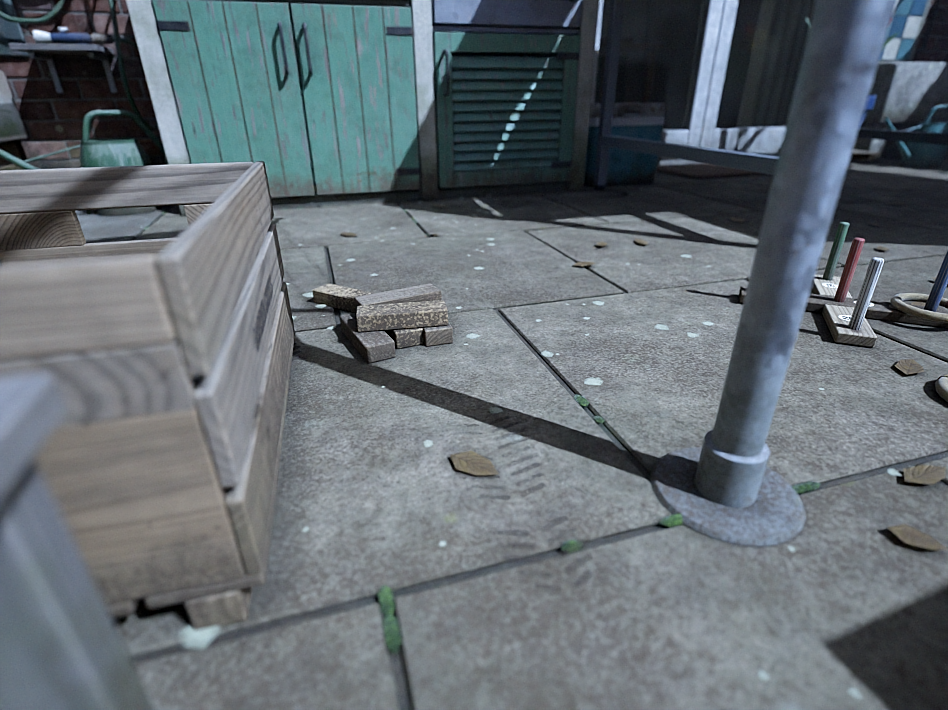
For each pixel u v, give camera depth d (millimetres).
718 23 2772
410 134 1957
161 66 1663
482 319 970
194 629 405
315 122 1849
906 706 355
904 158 2868
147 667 384
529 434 641
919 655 387
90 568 357
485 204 2004
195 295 311
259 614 422
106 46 2060
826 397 715
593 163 2311
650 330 925
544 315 993
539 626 411
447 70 1862
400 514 521
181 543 367
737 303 1039
